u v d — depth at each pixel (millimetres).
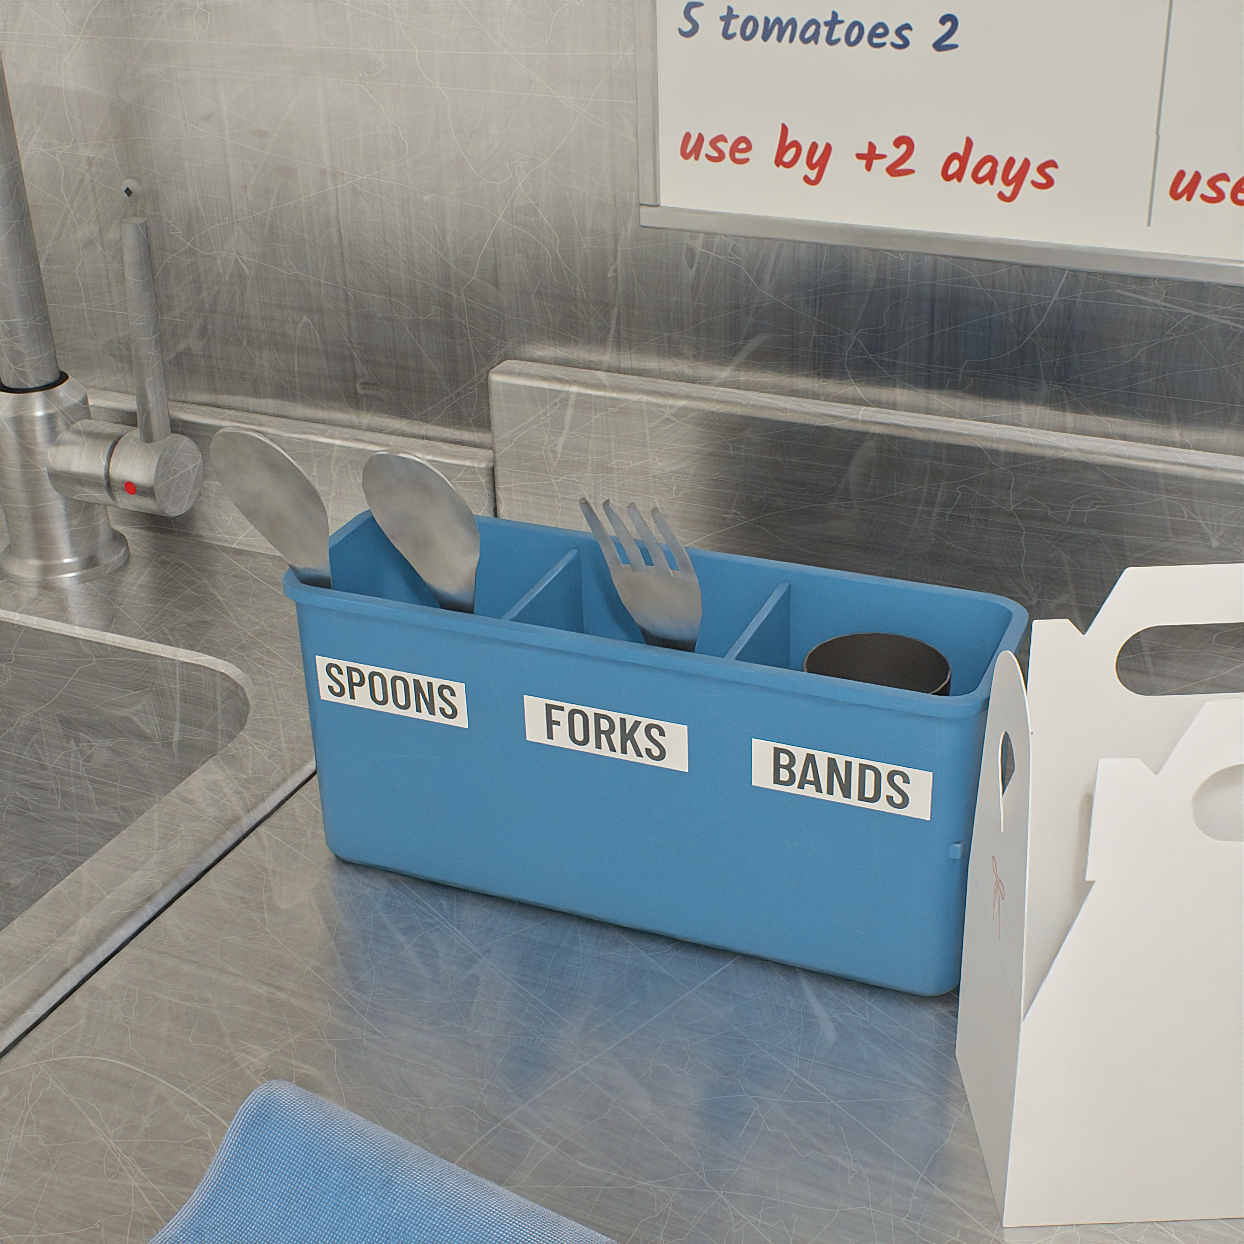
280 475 516
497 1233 425
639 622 500
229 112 718
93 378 810
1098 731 452
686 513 688
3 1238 450
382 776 560
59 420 748
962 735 477
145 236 698
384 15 670
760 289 655
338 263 727
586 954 542
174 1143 478
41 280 738
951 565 650
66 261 787
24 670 759
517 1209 435
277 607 749
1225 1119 430
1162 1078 423
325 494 764
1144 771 384
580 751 526
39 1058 508
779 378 668
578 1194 458
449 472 731
